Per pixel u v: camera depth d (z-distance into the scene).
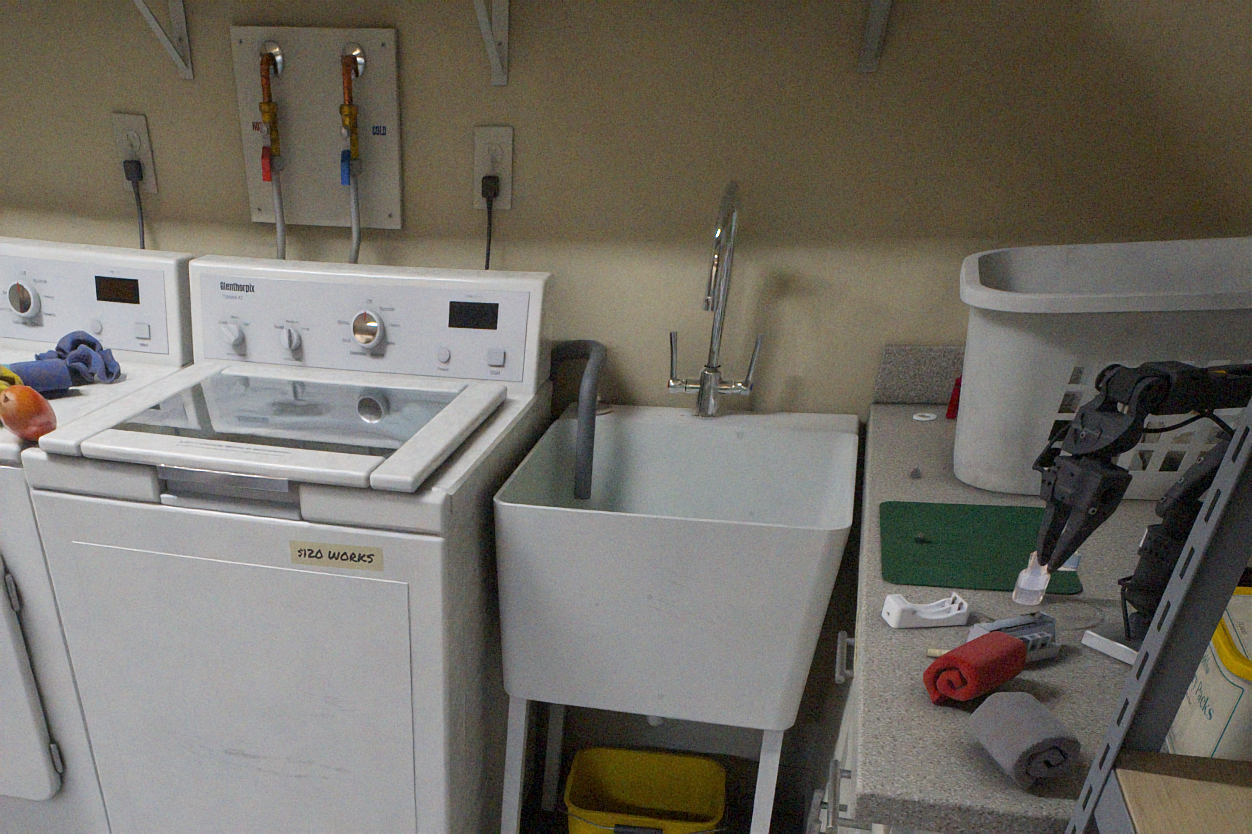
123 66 2.127
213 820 2.042
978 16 1.755
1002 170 1.834
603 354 2.035
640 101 1.914
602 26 1.880
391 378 2.011
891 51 1.798
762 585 1.669
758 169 1.916
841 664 1.469
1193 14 1.702
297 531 1.667
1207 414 1.064
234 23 2.036
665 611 1.738
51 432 1.728
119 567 1.796
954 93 1.803
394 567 1.651
